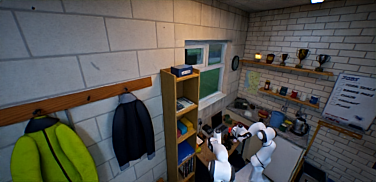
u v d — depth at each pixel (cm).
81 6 74.8
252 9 199.2
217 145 106.0
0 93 61.9
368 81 133.4
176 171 146.3
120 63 99.4
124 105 101.6
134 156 121.4
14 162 63.1
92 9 78.7
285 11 182.5
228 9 178.3
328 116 166.1
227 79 232.0
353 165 156.0
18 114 67.0
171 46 128.5
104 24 85.4
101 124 101.5
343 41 143.4
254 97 250.9
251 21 225.3
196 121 145.3
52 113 78.5
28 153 66.2
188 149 161.7
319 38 159.4
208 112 216.0
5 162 69.2
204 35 157.9
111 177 120.4
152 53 116.3
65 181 84.6
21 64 64.4
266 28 208.0
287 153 176.9
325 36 154.6
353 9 132.6
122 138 101.3
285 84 202.0
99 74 91.3
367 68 133.0
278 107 217.7
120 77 102.3
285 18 184.2
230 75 236.3
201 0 139.4
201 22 148.4
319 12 154.4
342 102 152.9
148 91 124.0
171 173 163.7
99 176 111.6
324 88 165.1
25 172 65.7
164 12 113.3
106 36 88.1
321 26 155.6
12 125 67.6
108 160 113.9
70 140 77.9
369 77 132.2
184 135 141.8
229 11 181.2
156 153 155.1
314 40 163.7
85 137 95.6
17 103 67.0
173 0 116.3
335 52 150.3
